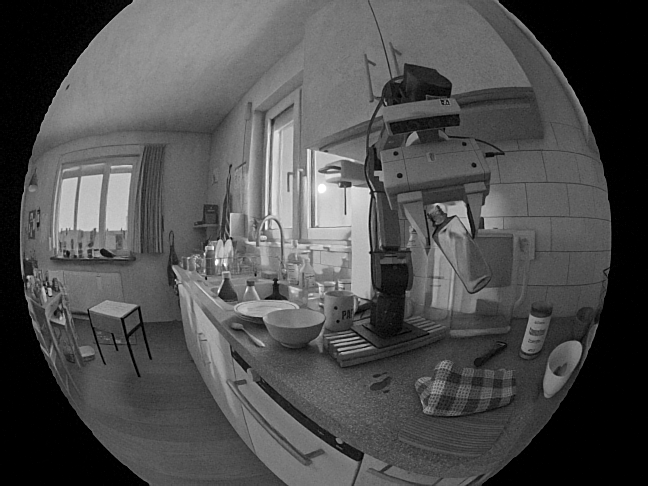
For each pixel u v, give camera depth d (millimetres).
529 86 227
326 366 463
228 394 903
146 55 1115
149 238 2727
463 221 726
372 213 876
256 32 1309
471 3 343
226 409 1015
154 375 1524
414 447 193
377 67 568
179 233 3096
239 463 785
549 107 331
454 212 753
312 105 809
